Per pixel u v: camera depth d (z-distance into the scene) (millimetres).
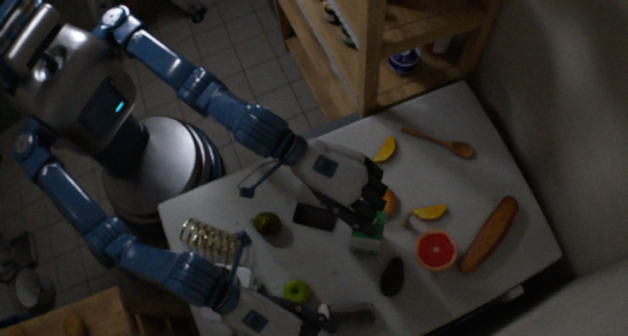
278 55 2432
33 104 1085
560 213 1165
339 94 1743
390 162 1239
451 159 1227
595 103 828
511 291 1095
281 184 1243
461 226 1159
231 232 1207
